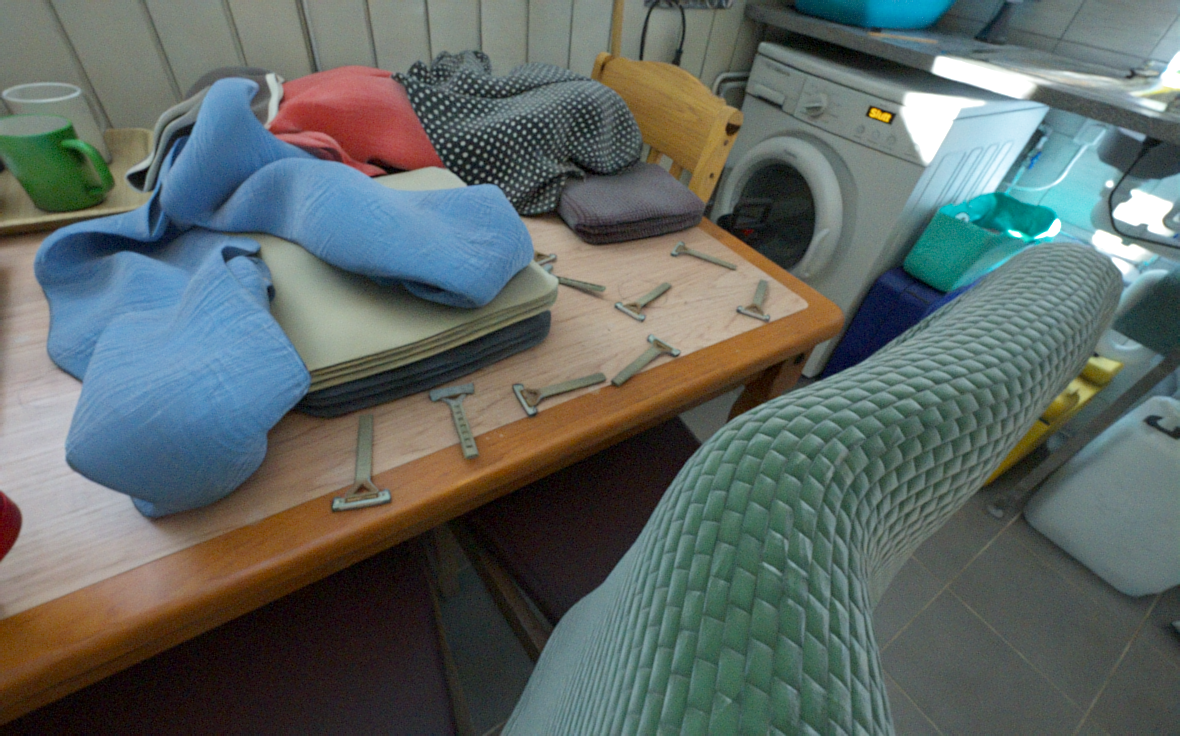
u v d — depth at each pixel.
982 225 1.558
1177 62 1.198
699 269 0.726
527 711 0.356
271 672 0.520
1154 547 1.140
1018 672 1.067
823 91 1.310
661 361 0.568
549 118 0.748
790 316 0.665
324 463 0.423
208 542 0.365
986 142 1.298
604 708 0.167
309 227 0.453
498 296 0.496
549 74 0.850
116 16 0.822
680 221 0.798
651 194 0.783
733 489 0.185
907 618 1.126
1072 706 1.029
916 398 0.220
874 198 1.309
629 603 0.191
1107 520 1.196
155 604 0.331
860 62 1.389
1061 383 0.290
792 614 0.152
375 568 0.610
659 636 0.160
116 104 0.885
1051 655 1.101
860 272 1.413
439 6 1.056
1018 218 1.478
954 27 1.565
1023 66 1.188
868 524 0.194
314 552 0.373
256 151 0.544
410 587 0.598
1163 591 1.251
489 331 0.494
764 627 0.149
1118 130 1.044
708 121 0.878
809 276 1.435
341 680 0.522
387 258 0.433
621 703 0.157
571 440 0.476
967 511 1.364
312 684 0.517
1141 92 1.060
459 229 0.474
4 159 0.596
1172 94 1.145
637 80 0.999
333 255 0.445
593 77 1.060
